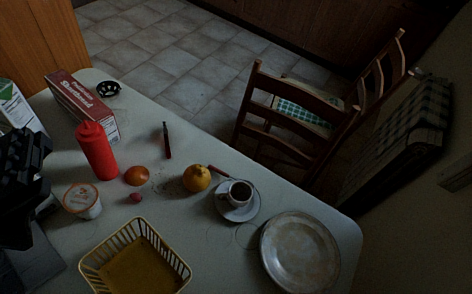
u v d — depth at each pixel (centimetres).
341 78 240.5
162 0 266.7
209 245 59.2
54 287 49.7
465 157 69.9
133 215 60.1
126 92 81.6
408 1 177.0
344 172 177.1
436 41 177.3
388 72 213.2
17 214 25.8
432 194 84.2
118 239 51.2
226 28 256.2
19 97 54.6
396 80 100.9
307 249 62.0
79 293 49.8
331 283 56.8
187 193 65.6
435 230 73.4
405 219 91.1
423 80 117.3
